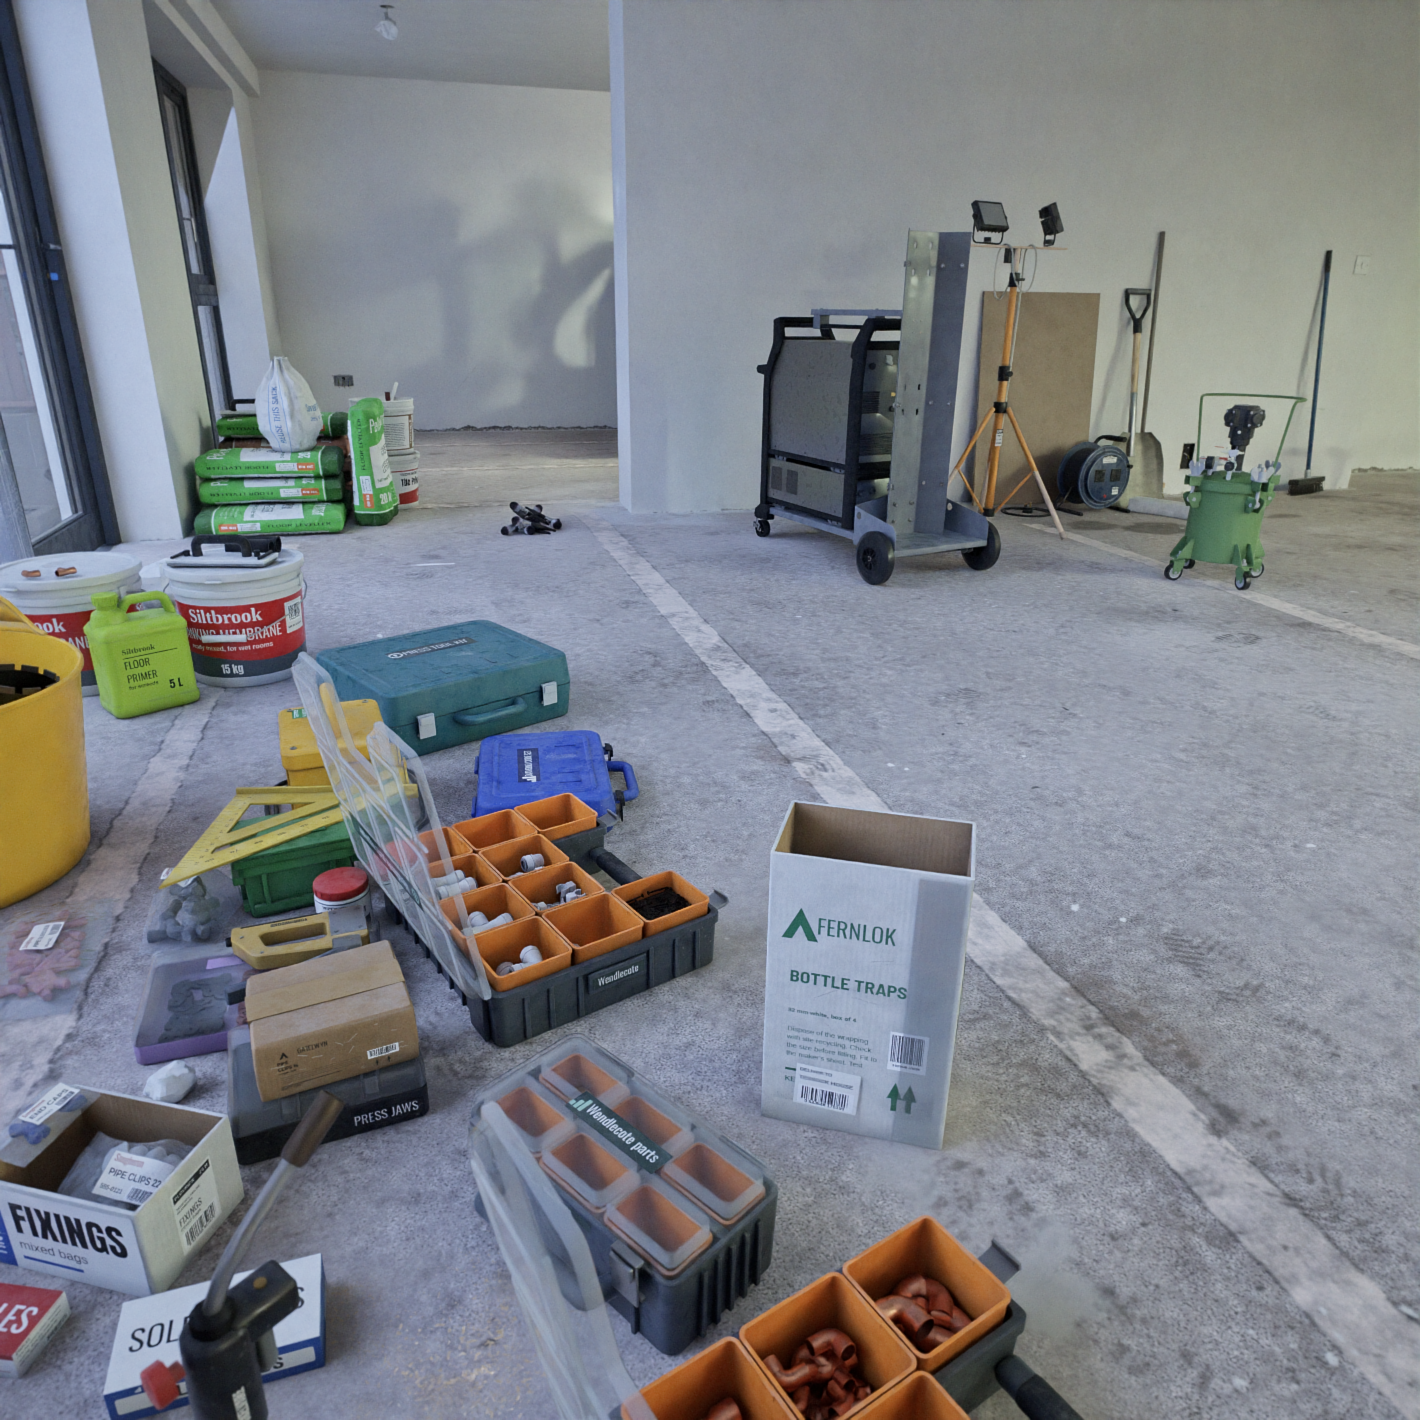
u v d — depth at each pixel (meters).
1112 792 2.037
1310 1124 1.203
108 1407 0.854
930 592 3.492
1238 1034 1.352
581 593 3.428
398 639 2.430
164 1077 1.204
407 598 3.343
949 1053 1.108
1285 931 1.581
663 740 2.259
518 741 2.046
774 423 4.122
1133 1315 0.970
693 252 4.442
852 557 3.982
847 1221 1.067
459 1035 1.333
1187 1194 1.104
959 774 2.109
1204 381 5.299
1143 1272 1.014
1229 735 2.323
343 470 4.810
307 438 4.307
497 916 1.494
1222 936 1.567
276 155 7.006
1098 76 4.609
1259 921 1.607
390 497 4.494
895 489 3.713
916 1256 0.955
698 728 2.326
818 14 4.232
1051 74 4.554
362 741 1.792
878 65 4.360
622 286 4.537
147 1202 0.945
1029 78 4.536
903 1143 1.167
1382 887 1.708
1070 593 3.501
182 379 4.368
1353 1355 0.935
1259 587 3.610
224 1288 0.561
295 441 4.283
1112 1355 0.932
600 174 7.553
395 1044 1.162
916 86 4.429
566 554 3.974
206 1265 1.009
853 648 2.897
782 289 4.594
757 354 4.669
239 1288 0.584
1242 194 4.984
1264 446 5.533
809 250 4.562
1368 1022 1.379
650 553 4.007
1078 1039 1.339
